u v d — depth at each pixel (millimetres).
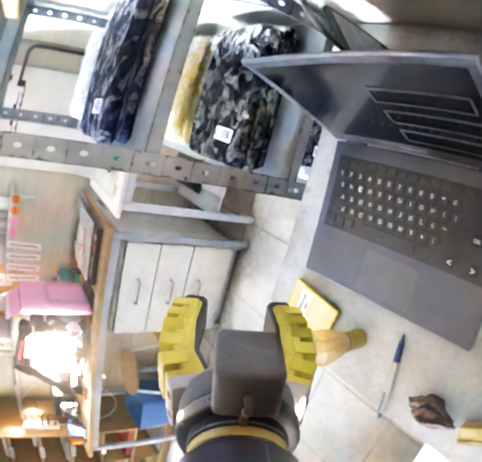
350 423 1392
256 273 1976
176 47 506
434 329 450
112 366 2551
